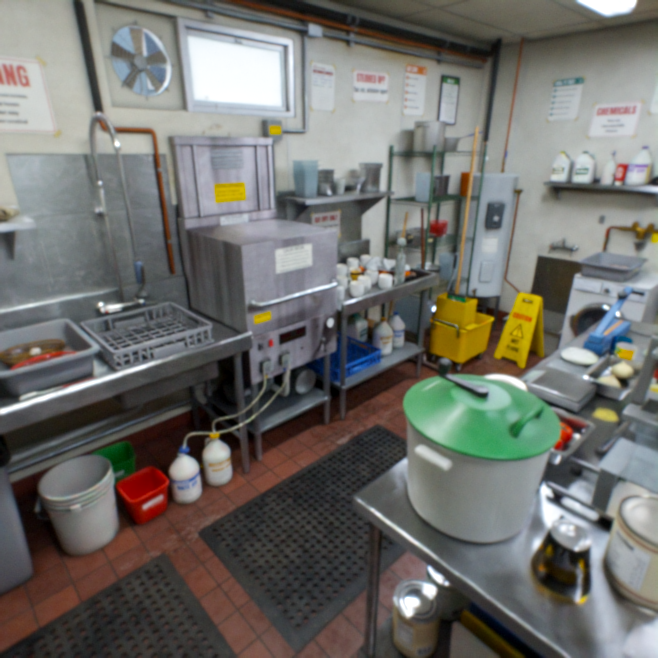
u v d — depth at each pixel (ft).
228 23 8.447
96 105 7.256
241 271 7.528
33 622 6.166
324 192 10.391
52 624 6.111
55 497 7.273
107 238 8.024
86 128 7.354
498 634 4.407
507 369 13.017
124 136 7.764
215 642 5.868
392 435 9.970
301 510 7.928
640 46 11.802
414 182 13.536
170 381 7.353
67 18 6.815
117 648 5.833
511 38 13.325
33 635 5.986
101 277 8.139
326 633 6.007
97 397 6.194
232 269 7.727
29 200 7.092
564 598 3.326
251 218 9.566
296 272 8.295
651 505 3.410
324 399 10.055
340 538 7.375
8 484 6.142
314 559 7.005
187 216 8.621
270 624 6.115
